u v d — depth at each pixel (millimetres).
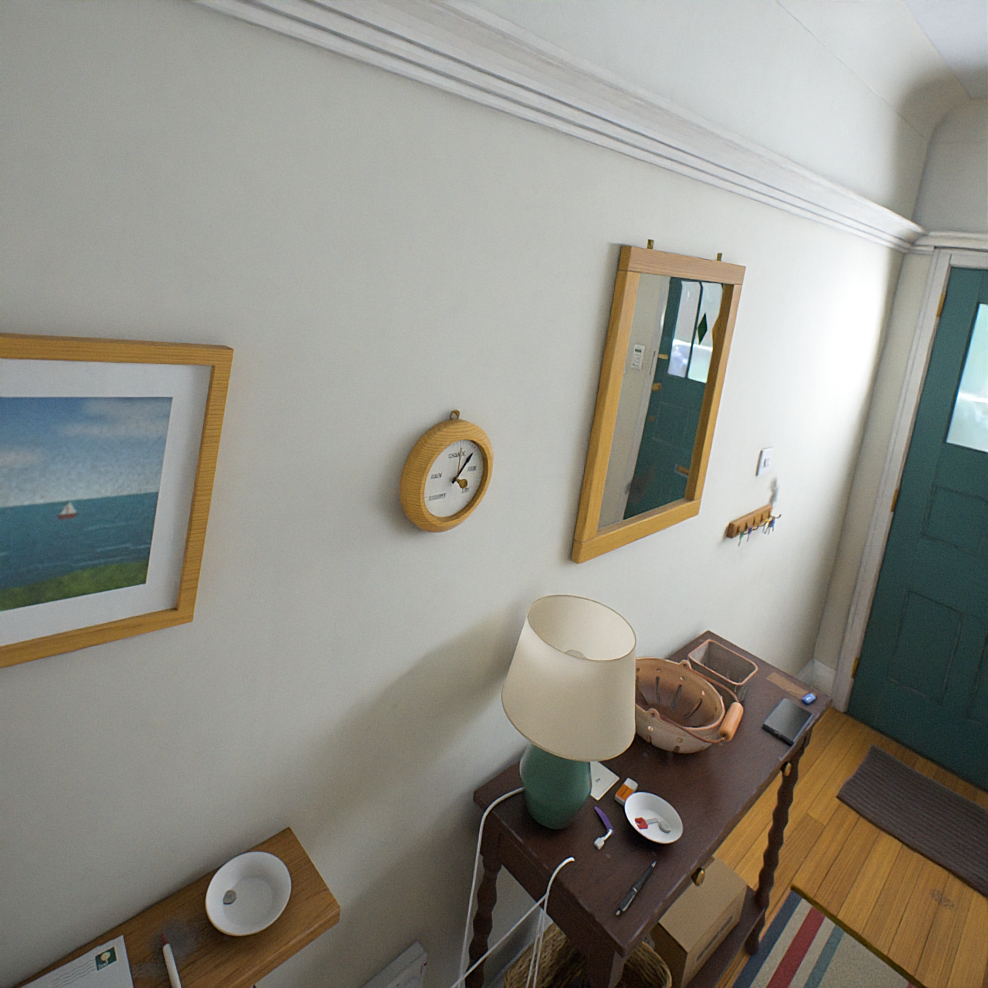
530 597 1283
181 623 755
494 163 989
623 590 1548
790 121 1681
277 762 924
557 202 1108
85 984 729
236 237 736
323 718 968
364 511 945
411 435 980
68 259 627
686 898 1617
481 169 973
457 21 803
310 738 958
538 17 993
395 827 1134
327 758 990
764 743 1473
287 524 858
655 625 1711
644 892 1084
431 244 934
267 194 751
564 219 1129
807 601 2691
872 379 2717
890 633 2720
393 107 846
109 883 782
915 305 2653
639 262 1273
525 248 1074
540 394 1179
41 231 607
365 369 897
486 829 1250
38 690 684
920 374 2627
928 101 2375
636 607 1613
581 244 1176
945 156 2579
